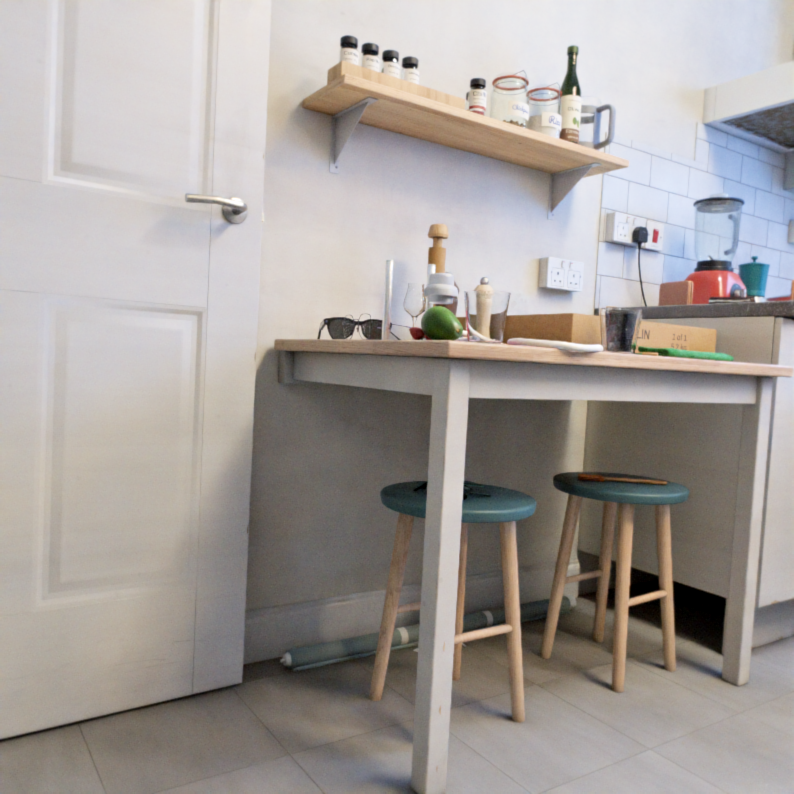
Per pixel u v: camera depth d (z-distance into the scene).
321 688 1.545
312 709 1.451
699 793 1.230
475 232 1.944
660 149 2.335
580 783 1.241
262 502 1.656
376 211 1.768
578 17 2.097
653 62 2.292
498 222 1.986
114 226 1.315
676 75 2.360
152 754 1.260
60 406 1.288
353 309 1.752
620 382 1.376
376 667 1.498
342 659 1.683
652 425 2.036
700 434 1.910
